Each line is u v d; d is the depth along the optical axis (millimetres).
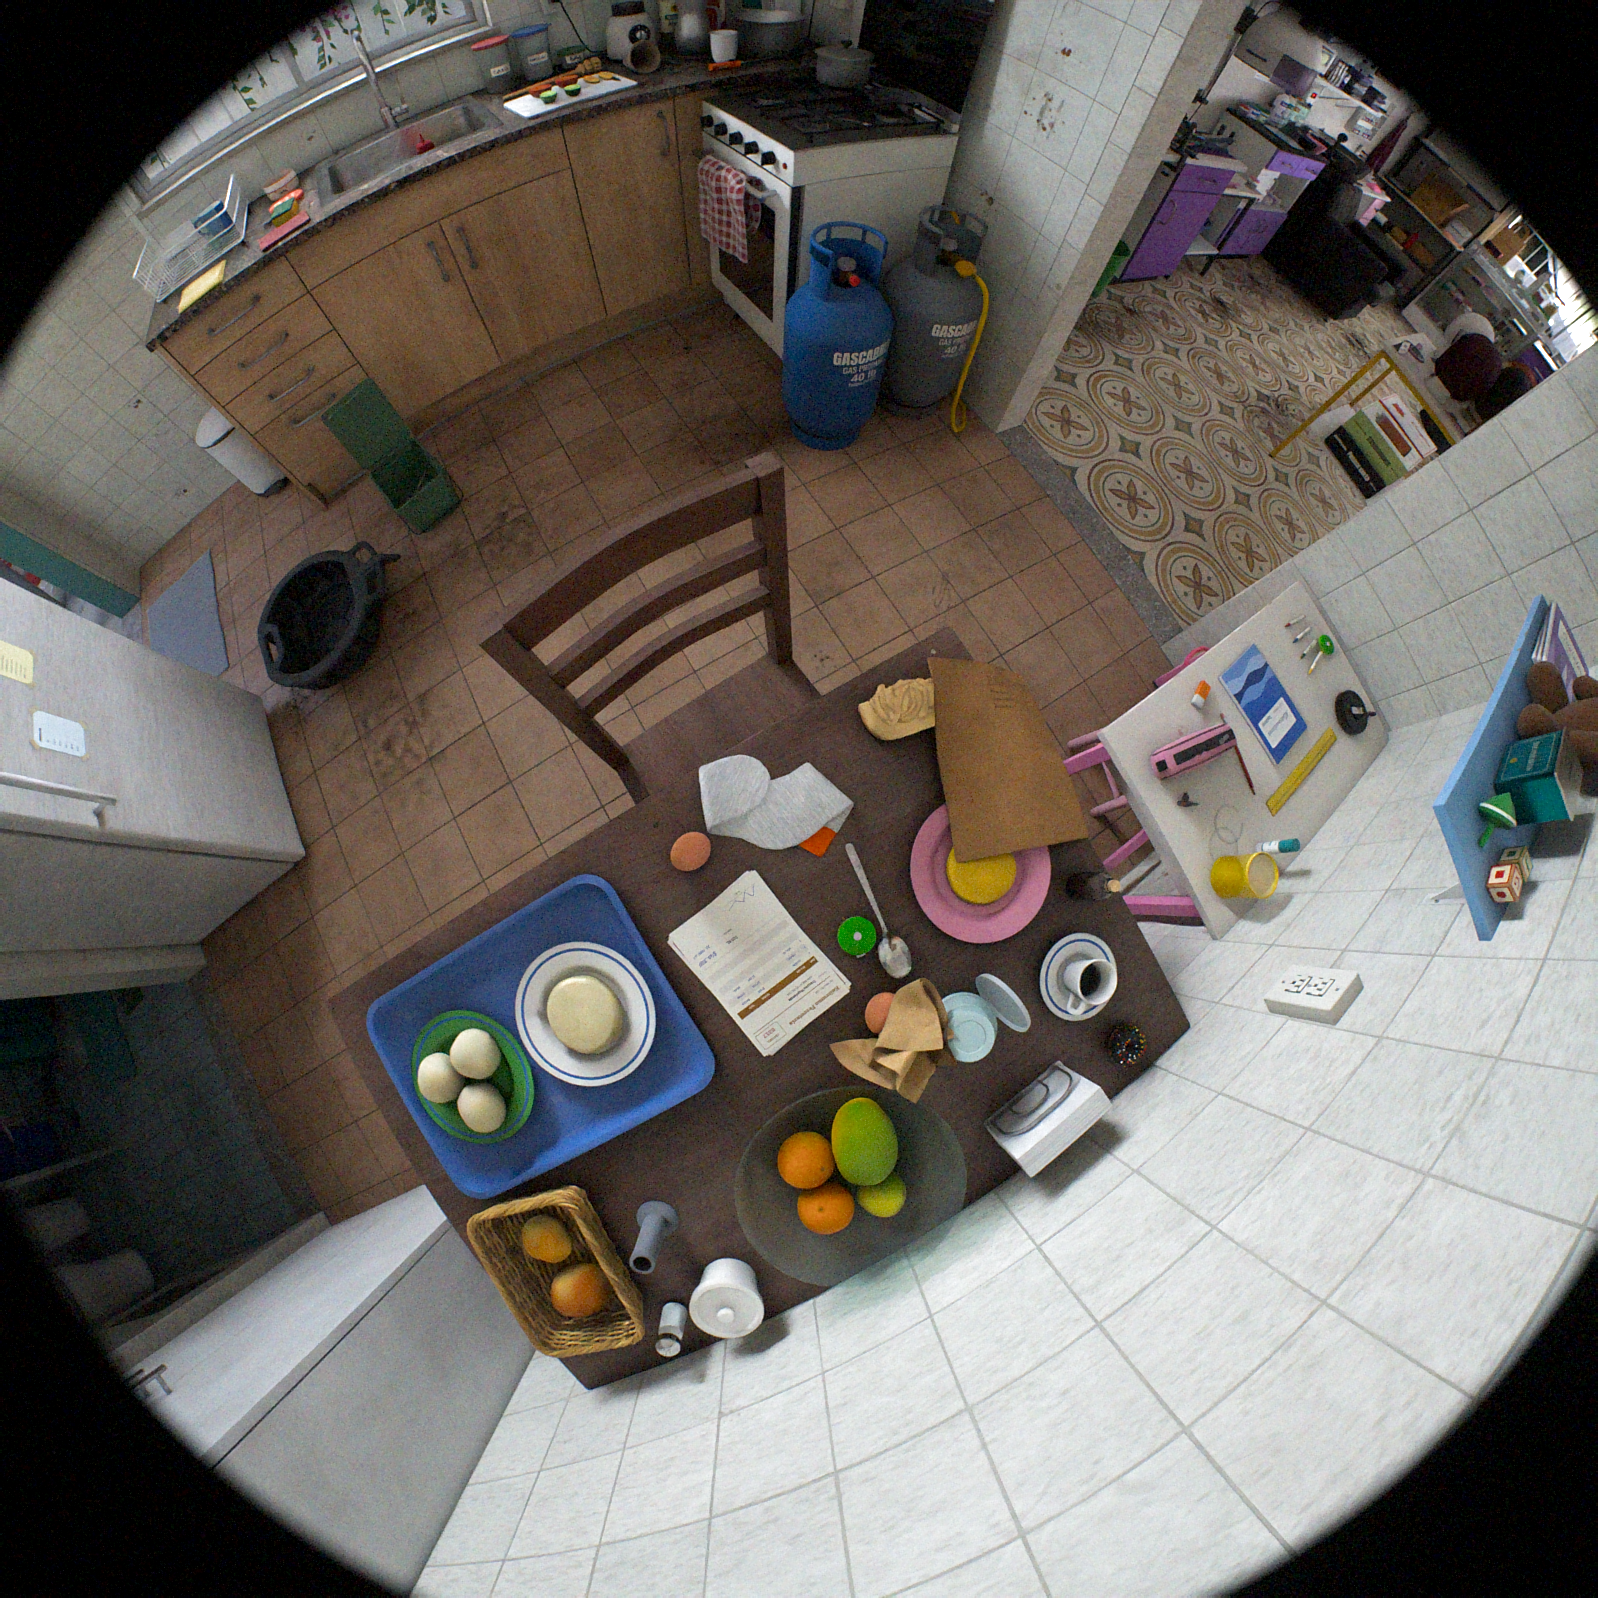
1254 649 996
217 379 925
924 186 1143
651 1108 647
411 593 1541
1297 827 944
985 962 732
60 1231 805
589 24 867
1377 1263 248
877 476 1714
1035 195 1019
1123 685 1645
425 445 1644
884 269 1409
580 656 708
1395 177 1969
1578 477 414
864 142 949
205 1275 900
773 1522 292
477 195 978
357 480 1605
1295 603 1044
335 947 1338
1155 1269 401
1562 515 471
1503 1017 323
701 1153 661
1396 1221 265
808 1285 633
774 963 710
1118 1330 359
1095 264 1107
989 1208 642
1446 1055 353
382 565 1399
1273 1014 624
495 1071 651
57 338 627
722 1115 673
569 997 658
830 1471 338
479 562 1573
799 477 1693
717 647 1571
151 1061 1176
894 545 1670
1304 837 941
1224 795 941
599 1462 419
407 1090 624
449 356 1398
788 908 728
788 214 1096
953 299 1272
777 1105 681
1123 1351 334
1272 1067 541
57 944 734
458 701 1493
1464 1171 248
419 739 1465
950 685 762
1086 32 579
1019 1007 624
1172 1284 372
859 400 1481
